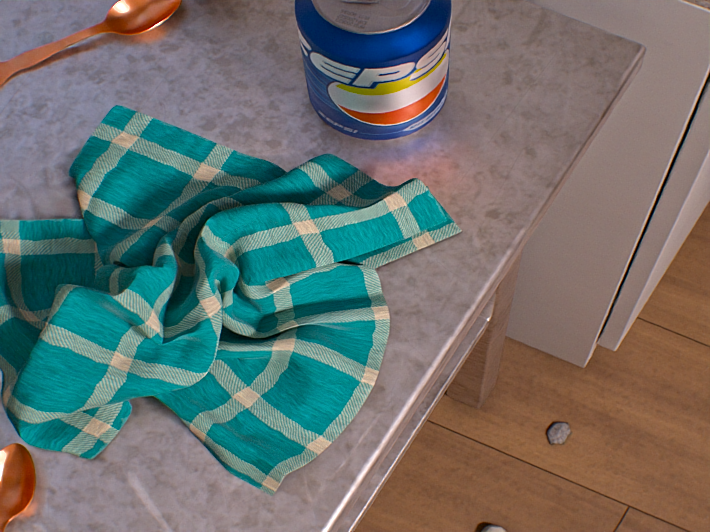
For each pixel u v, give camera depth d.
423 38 0.725
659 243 1.163
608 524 1.500
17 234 0.807
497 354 1.388
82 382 0.757
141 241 0.788
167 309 0.780
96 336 0.765
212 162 0.823
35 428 0.775
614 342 1.436
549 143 0.824
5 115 0.838
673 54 0.884
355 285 0.794
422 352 0.788
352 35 0.718
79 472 0.773
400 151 0.825
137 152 0.826
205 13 0.855
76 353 0.757
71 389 0.757
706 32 0.845
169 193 0.818
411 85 0.760
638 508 1.504
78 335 0.760
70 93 0.841
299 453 0.769
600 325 1.401
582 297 1.350
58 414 0.764
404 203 0.791
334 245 0.788
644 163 1.038
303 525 0.761
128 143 0.828
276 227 0.786
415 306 0.796
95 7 0.858
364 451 0.773
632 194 1.095
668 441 1.525
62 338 0.755
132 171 0.820
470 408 1.541
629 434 1.528
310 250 0.788
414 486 1.517
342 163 0.821
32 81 0.844
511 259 0.812
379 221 0.788
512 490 1.513
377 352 0.786
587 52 0.840
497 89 0.835
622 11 0.863
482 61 0.840
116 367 0.762
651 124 0.979
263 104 0.836
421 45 0.726
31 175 0.826
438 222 0.802
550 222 1.215
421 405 1.208
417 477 1.520
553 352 1.546
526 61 0.840
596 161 1.068
